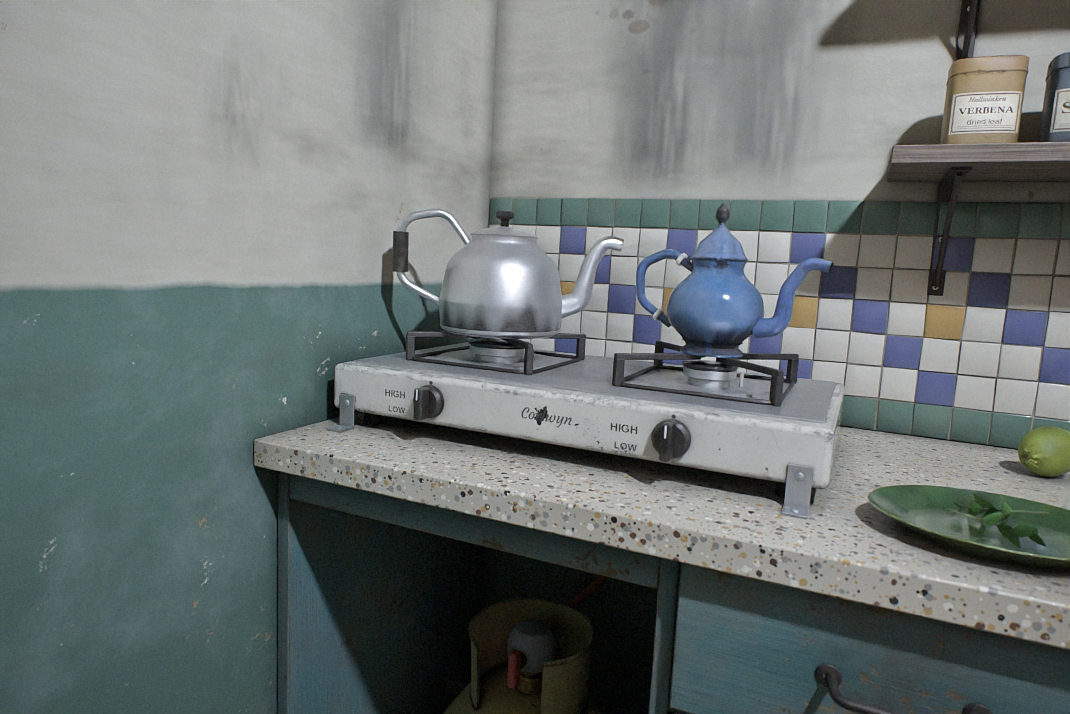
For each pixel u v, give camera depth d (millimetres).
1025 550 620
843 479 827
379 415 978
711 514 686
